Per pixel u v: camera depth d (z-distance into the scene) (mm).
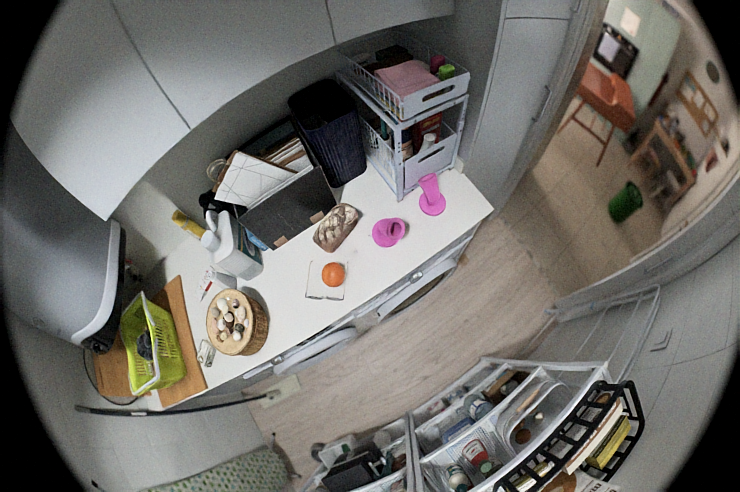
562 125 1998
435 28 576
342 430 1288
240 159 566
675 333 261
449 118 801
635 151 1949
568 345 1001
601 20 574
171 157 635
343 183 925
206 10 224
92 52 102
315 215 839
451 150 799
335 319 730
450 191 875
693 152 880
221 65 322
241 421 1192
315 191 747
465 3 425
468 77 543
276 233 786
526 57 533
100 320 360
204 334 734
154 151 339
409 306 1393
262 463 911
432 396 1338
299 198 728
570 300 1260
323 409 1360
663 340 301
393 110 587
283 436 1273
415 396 1352
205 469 622
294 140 780
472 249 1724
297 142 765
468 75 536
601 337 749
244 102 688
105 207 305
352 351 1521
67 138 142
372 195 901
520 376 840
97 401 290
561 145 2057
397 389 1385
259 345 679
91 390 288
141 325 667
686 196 1041
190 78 298
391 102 577
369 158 937
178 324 735
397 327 1561
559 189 1844
